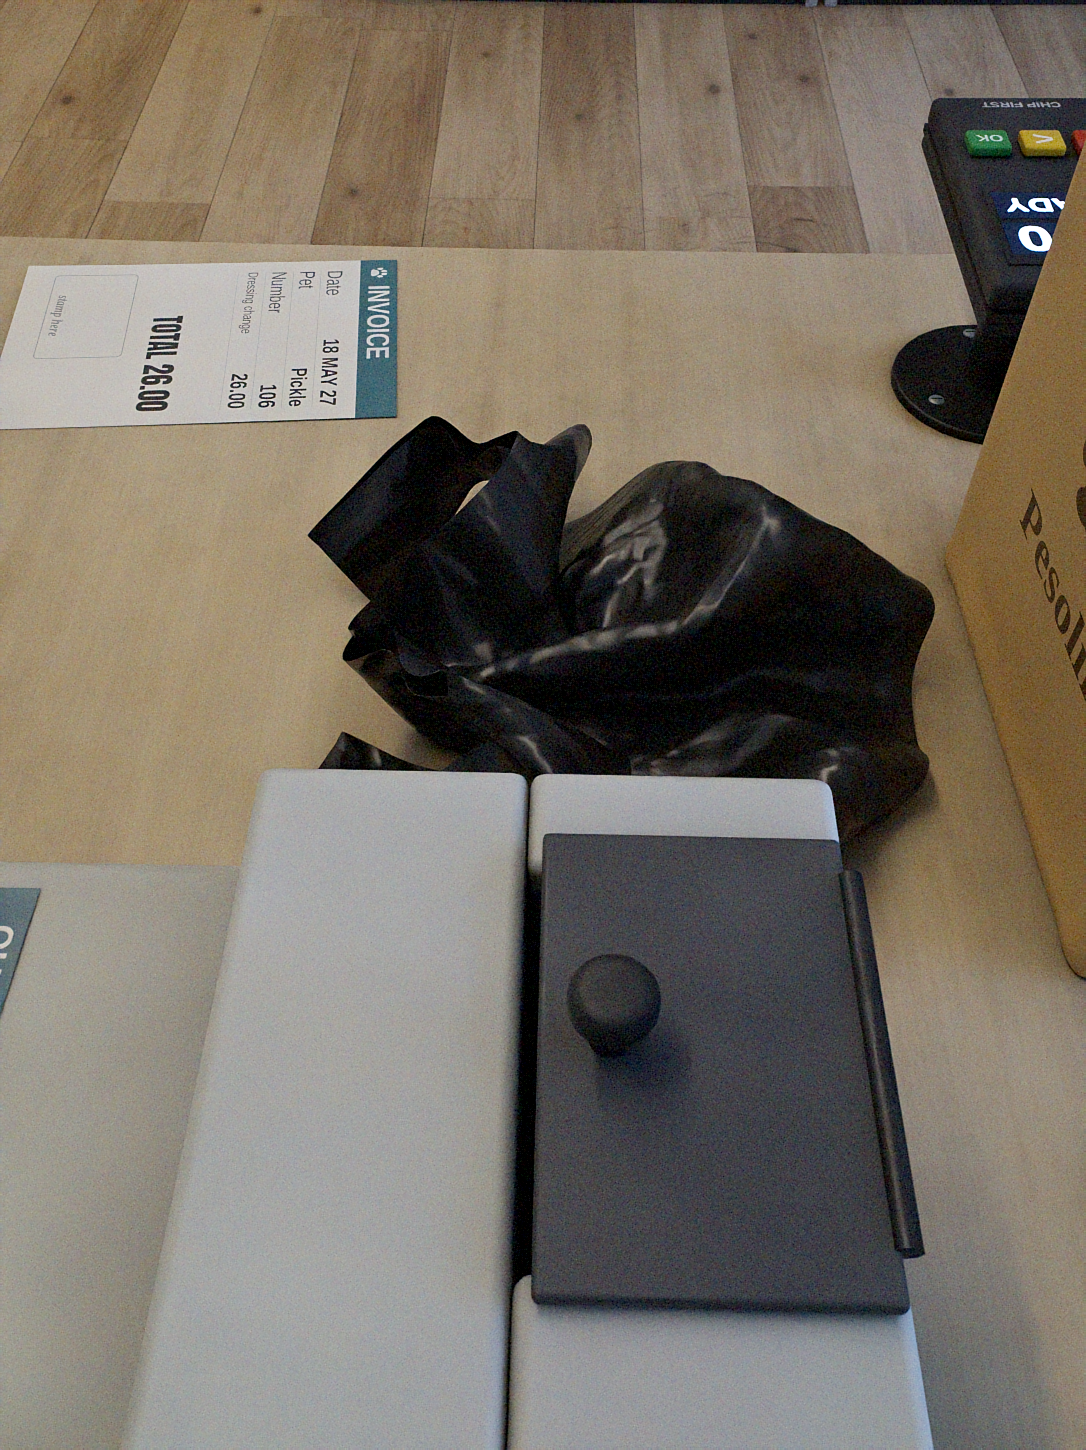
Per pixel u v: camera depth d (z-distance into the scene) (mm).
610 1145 250
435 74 2592
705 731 534
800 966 275
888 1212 242
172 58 2623
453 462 596
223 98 2521
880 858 509
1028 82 2574
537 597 539
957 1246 416
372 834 301
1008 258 573
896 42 2685
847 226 2244
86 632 583
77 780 531
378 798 308
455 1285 239
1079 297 468
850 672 554
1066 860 480
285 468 655
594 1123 253
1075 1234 419
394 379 701
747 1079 259
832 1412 226
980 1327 401
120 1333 272
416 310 744
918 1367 232
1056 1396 389
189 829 516
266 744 543
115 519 630
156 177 2333
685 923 281
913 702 559
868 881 502
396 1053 267
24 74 2571
